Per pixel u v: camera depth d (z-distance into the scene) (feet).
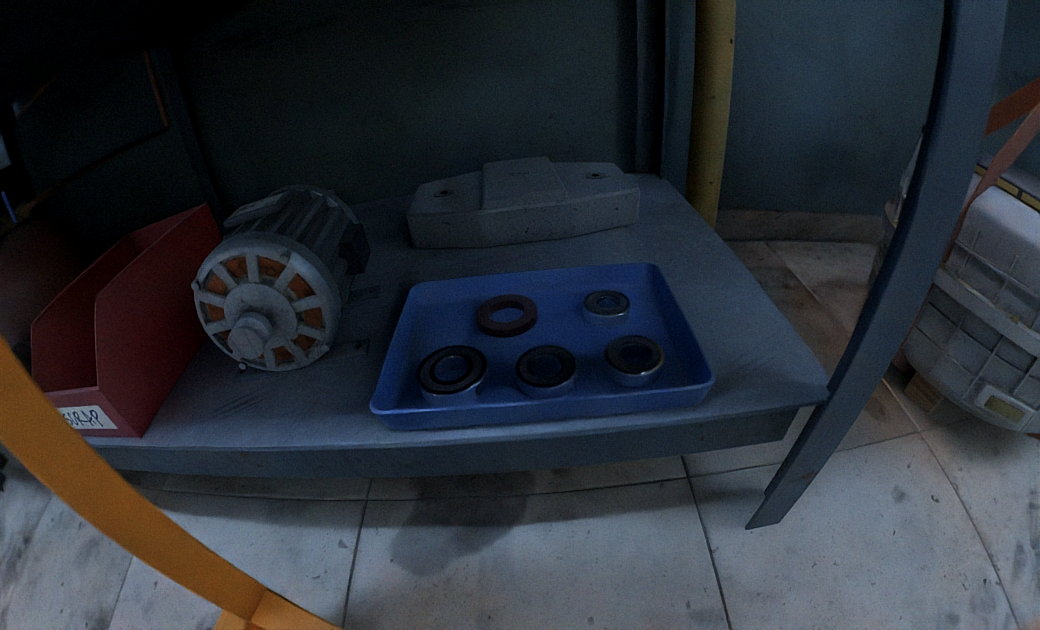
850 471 1.470
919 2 1.509
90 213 2.261
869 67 1.972
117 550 1.302
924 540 1.163
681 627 1.141
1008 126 1.974
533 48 2.067
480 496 1.586
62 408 0.955
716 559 1.300
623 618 1.188
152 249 1.156
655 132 2.321
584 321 1.334
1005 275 0.977
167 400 1.215
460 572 1.346
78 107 1.620
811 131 2.376
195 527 1.452
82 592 1.086
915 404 1.671
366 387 1.197
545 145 2.502
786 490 1.170
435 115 2.316
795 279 2.577
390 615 1.226
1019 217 0.880
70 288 1.117
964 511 1.193
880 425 1.617
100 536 1.342
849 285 2.503
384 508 1.551
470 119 2.354
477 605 1.254
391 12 1.833
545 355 1.153
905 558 1.136
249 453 1.039
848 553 1.215
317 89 2.092
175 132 2.052
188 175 2.300
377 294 1.557
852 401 0.879
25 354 1.091
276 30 1.769
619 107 2.336
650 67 2.039
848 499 1.378
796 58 2.024
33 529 1.271
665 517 1.447
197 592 0.658
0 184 0.816
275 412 1.140
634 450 1.080
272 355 1.185
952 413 1.584
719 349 1.210
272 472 1.107
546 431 1.034
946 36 0.389
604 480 1.594
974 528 1.122
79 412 0.972
